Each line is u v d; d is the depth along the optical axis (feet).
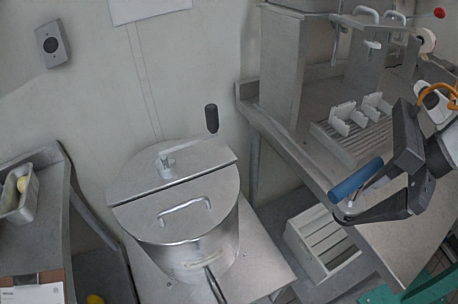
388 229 1.241
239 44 2.210
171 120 2.437
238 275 1.986
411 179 0.749
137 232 1.293
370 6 1.424
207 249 1.460
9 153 1.725
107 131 2.174
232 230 1.629
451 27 2.295
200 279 1.818
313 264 2.763
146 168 1.684
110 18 1.555
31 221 1.396
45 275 1.085
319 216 3.680
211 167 1.627
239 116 2.804
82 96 1.842
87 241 3.012
